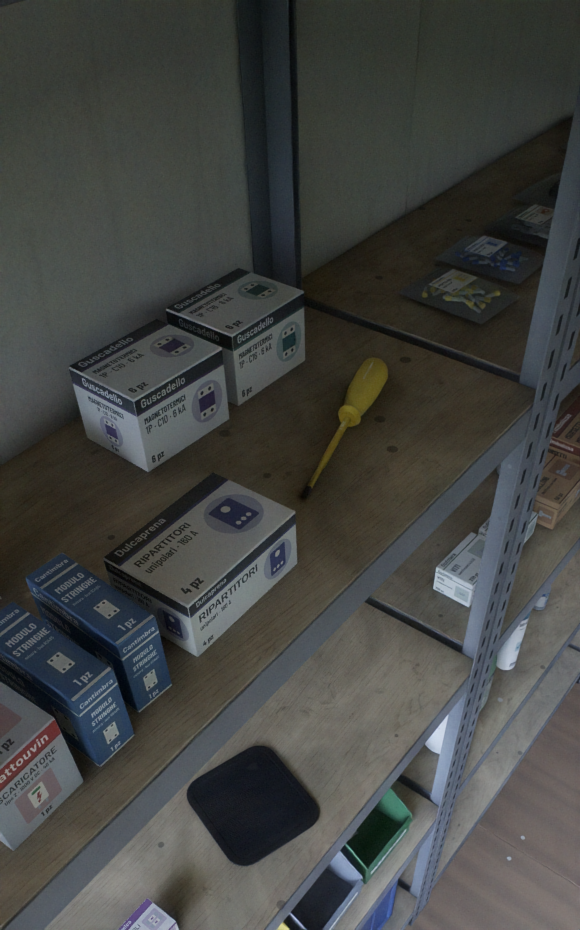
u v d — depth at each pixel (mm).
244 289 856
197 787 1109
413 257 1083
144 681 590
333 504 756
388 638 1281
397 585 1355
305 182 975
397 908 1987
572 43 1343
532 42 1238
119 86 711
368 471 787
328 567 703
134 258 822
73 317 796
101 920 994
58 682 523
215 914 998
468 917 2073
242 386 850
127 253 811
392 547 726
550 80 1344
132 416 744
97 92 697
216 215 884
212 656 640
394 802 1551
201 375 779
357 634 1287
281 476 784
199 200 854
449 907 2091
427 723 1177
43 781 528
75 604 567
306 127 930
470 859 2175
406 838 1584
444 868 2062
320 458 801
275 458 802
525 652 1881
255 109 846
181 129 789
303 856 1047
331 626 699
